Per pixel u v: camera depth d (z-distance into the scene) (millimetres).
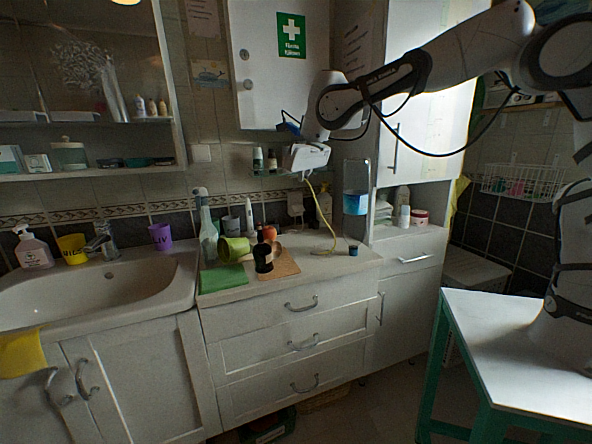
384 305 1068
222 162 983
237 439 1054
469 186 1445
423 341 1259
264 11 749
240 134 975
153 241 906
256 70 789
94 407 634
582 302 492
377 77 496
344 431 1071
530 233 1187
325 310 821
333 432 1069
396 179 886
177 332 663
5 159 698
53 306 783
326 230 1090
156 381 684
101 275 825
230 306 688
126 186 890
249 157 1014
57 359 568
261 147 1019
